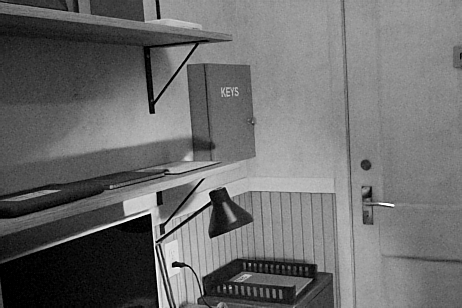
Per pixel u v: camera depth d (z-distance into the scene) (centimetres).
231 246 223.7
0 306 113.8
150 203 178.4
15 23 112.3
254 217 236.4
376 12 204.5
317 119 218.6
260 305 191.0
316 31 213.7
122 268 146.0
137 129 172.6
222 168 167.7
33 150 137.8
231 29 223.1
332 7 208.3
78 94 150.9
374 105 208.5
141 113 174.2
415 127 203.8
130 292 148.9
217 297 201.1
